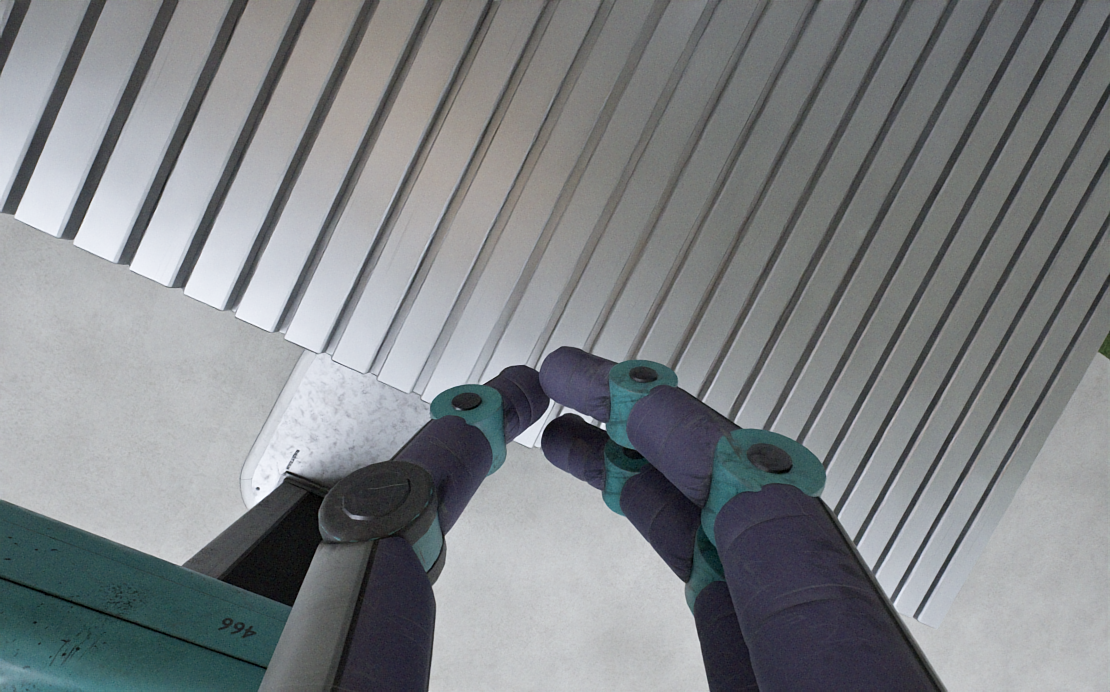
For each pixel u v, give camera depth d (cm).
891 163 36.6
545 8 32.4
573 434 9.9
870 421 39.6
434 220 32.1
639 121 33.2
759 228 35.7
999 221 39.2
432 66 30.7
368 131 31.1
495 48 31.2
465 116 31.5
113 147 29.7
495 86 31.5
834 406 38.9
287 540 70.8
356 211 31.2
